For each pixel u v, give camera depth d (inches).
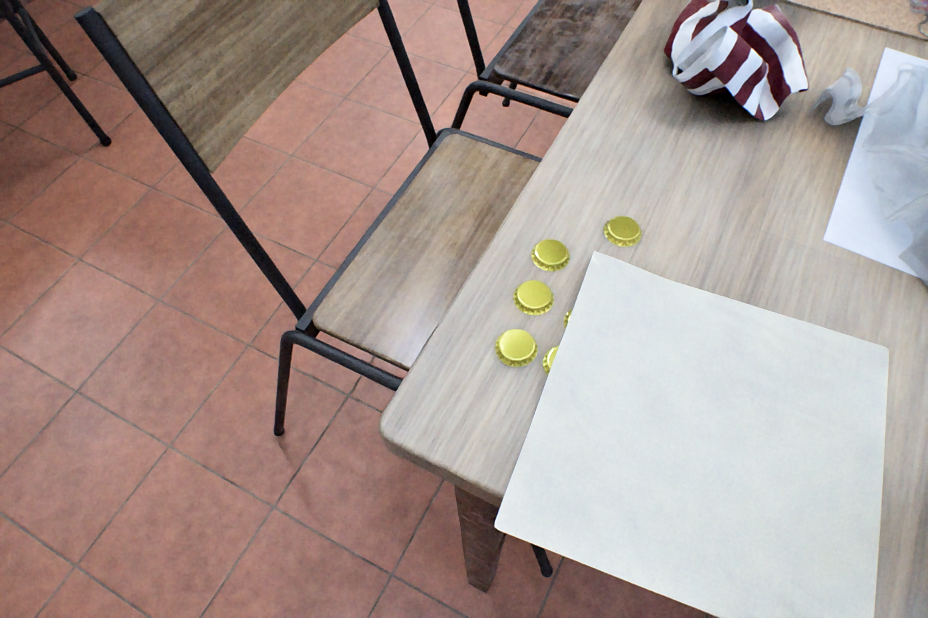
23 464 47.02
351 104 68.20
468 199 36.56
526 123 66.27
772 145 22.61
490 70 43.53
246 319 53.71
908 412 17.06
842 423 16.88
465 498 24.04
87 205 60.92
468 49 73.10
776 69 23.07
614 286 19.07
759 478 16.11
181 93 24.85
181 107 24.94
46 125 67.21
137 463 47.01
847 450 16.47
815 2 27.20
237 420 48.80
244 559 43.28
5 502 45.48
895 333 18.40
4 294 55.40
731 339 18.30
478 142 39.07
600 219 20.83
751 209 21.00
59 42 75.16
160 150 64.83
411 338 31.66
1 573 42.83
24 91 70.35
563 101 68.07
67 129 66.80
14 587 42.34
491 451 16.64
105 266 56.91
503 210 36.09
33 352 52.21
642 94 24.15
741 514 15.63
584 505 15.81
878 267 19.68
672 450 16.55
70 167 63.73
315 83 70.17
